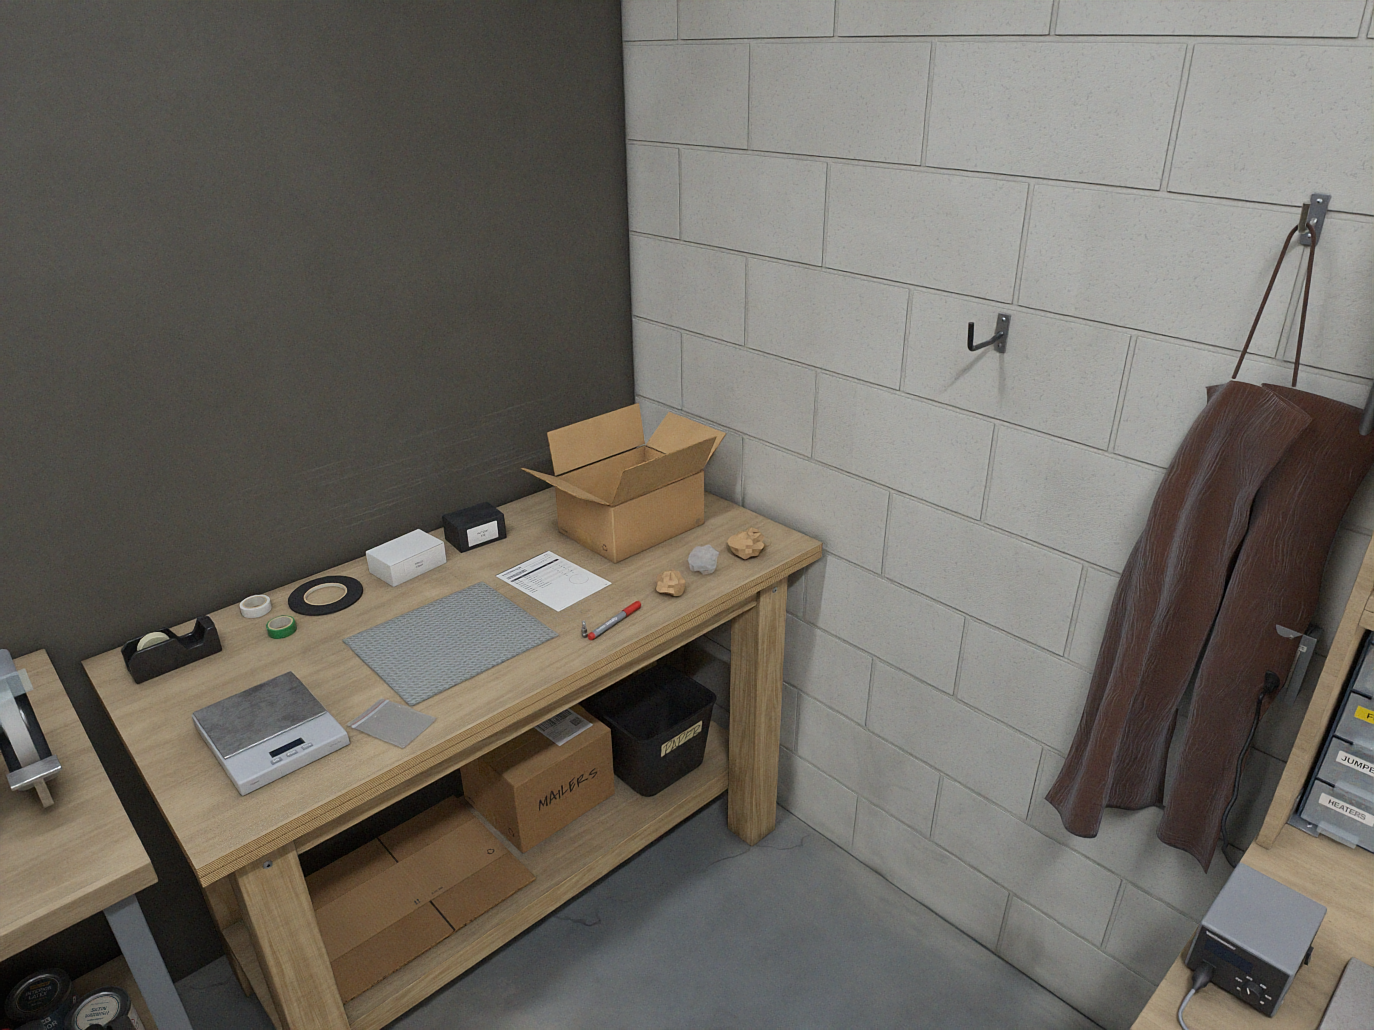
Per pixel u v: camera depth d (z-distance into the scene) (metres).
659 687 2.334
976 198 1.503
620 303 2.224
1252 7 1.136
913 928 2.096
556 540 2.011
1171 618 1.422
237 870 1.304
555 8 1.850
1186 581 1.395
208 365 1.620
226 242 1.573
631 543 1.929
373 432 1.887
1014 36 1.374
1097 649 1.601
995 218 1.490
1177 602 1.411
